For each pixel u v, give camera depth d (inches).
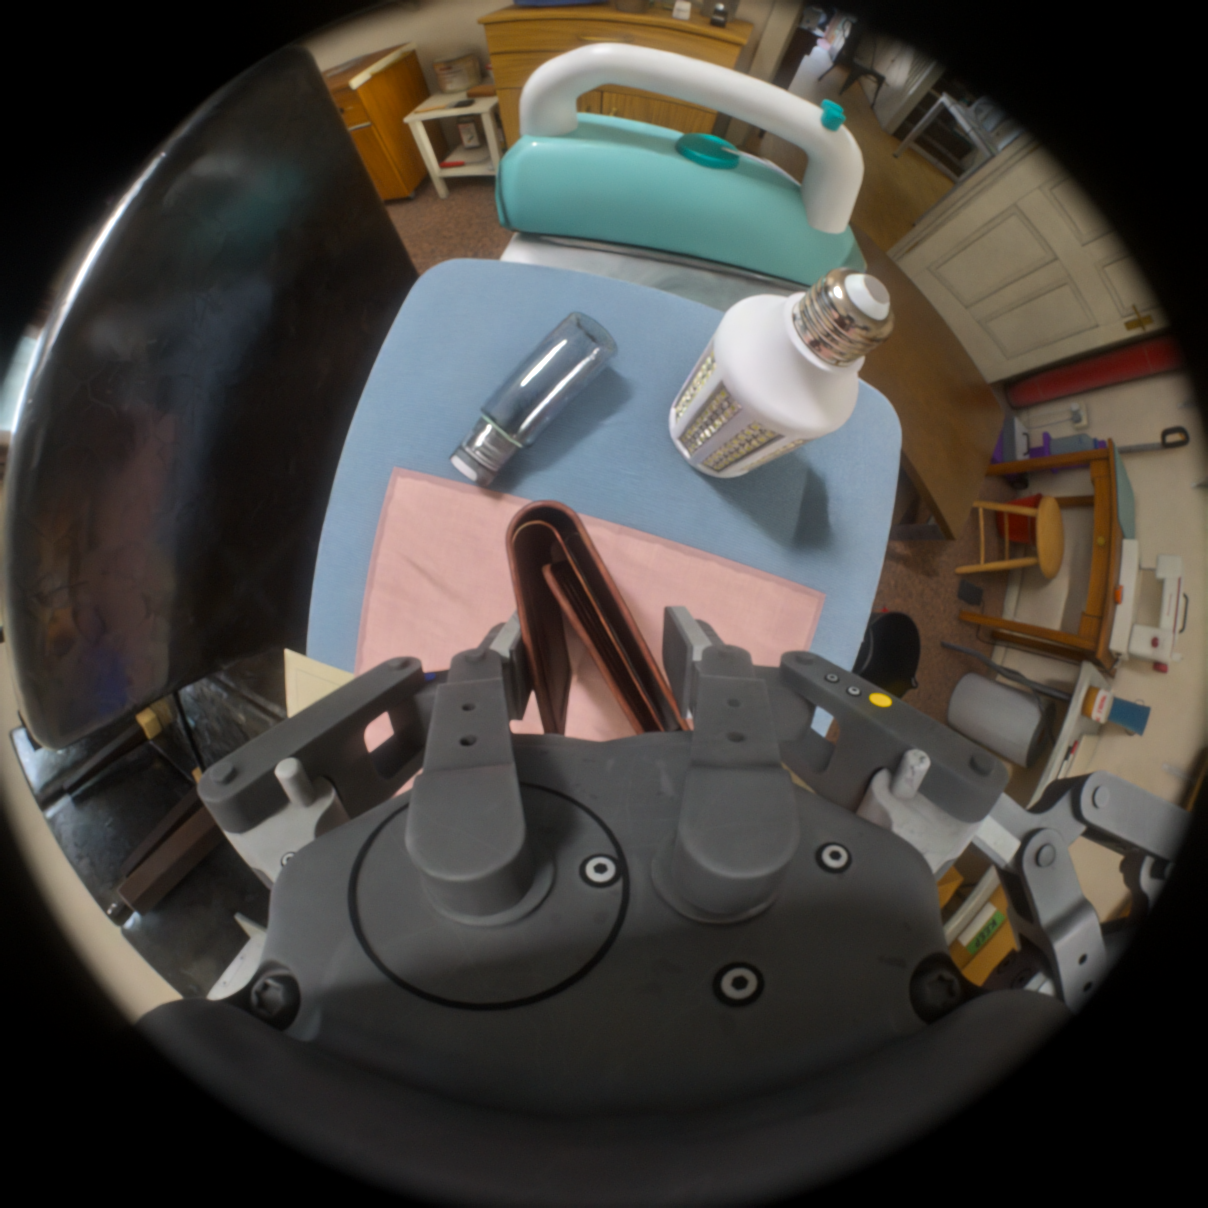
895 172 31.89
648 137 4.30
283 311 5.86
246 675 18.59
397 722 3.00
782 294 7.73
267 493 8.71
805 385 3.76
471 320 7.16
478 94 15.49
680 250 7.10
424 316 7.07
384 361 7.19
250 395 6.33
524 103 3.18
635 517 7.87
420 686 3.09
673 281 7.66
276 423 7.92
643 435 7.67
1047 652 32.50
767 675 3.26
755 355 3.89
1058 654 29.55
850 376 3.47
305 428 9.45
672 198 5.40
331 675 8.05
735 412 4.93
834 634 8.35
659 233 6.57
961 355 23.33
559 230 6.83
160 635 5.16
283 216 3.63
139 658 4.39
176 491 4.92
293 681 8.04
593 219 6.33
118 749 15.22
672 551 7.95
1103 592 17.24
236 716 16.66
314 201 4.09
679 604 8.09
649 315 7.29
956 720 45.08
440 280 6.94
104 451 2.40
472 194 34.57
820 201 4.35
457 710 2.13
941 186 31.04
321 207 4.46
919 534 30.61
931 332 23.04
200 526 6.13
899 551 43.53
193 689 16.44
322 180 3.72
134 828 11.52
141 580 4.31
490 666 3.15
